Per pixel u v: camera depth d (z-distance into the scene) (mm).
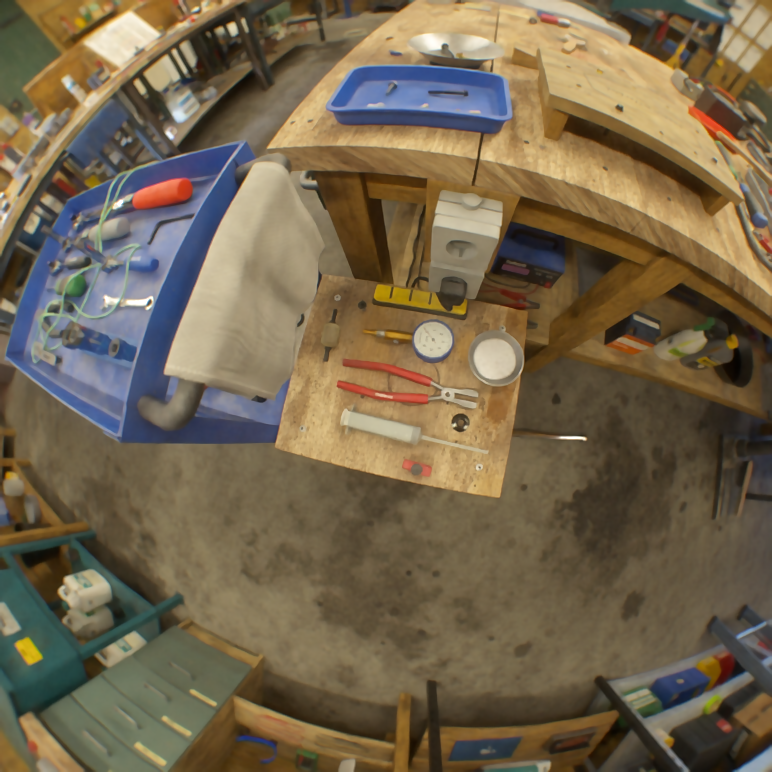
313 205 1222
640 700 656
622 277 437
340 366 495
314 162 284
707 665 677
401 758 506
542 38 335
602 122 205
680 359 749
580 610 917
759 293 239
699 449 1005
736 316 786
